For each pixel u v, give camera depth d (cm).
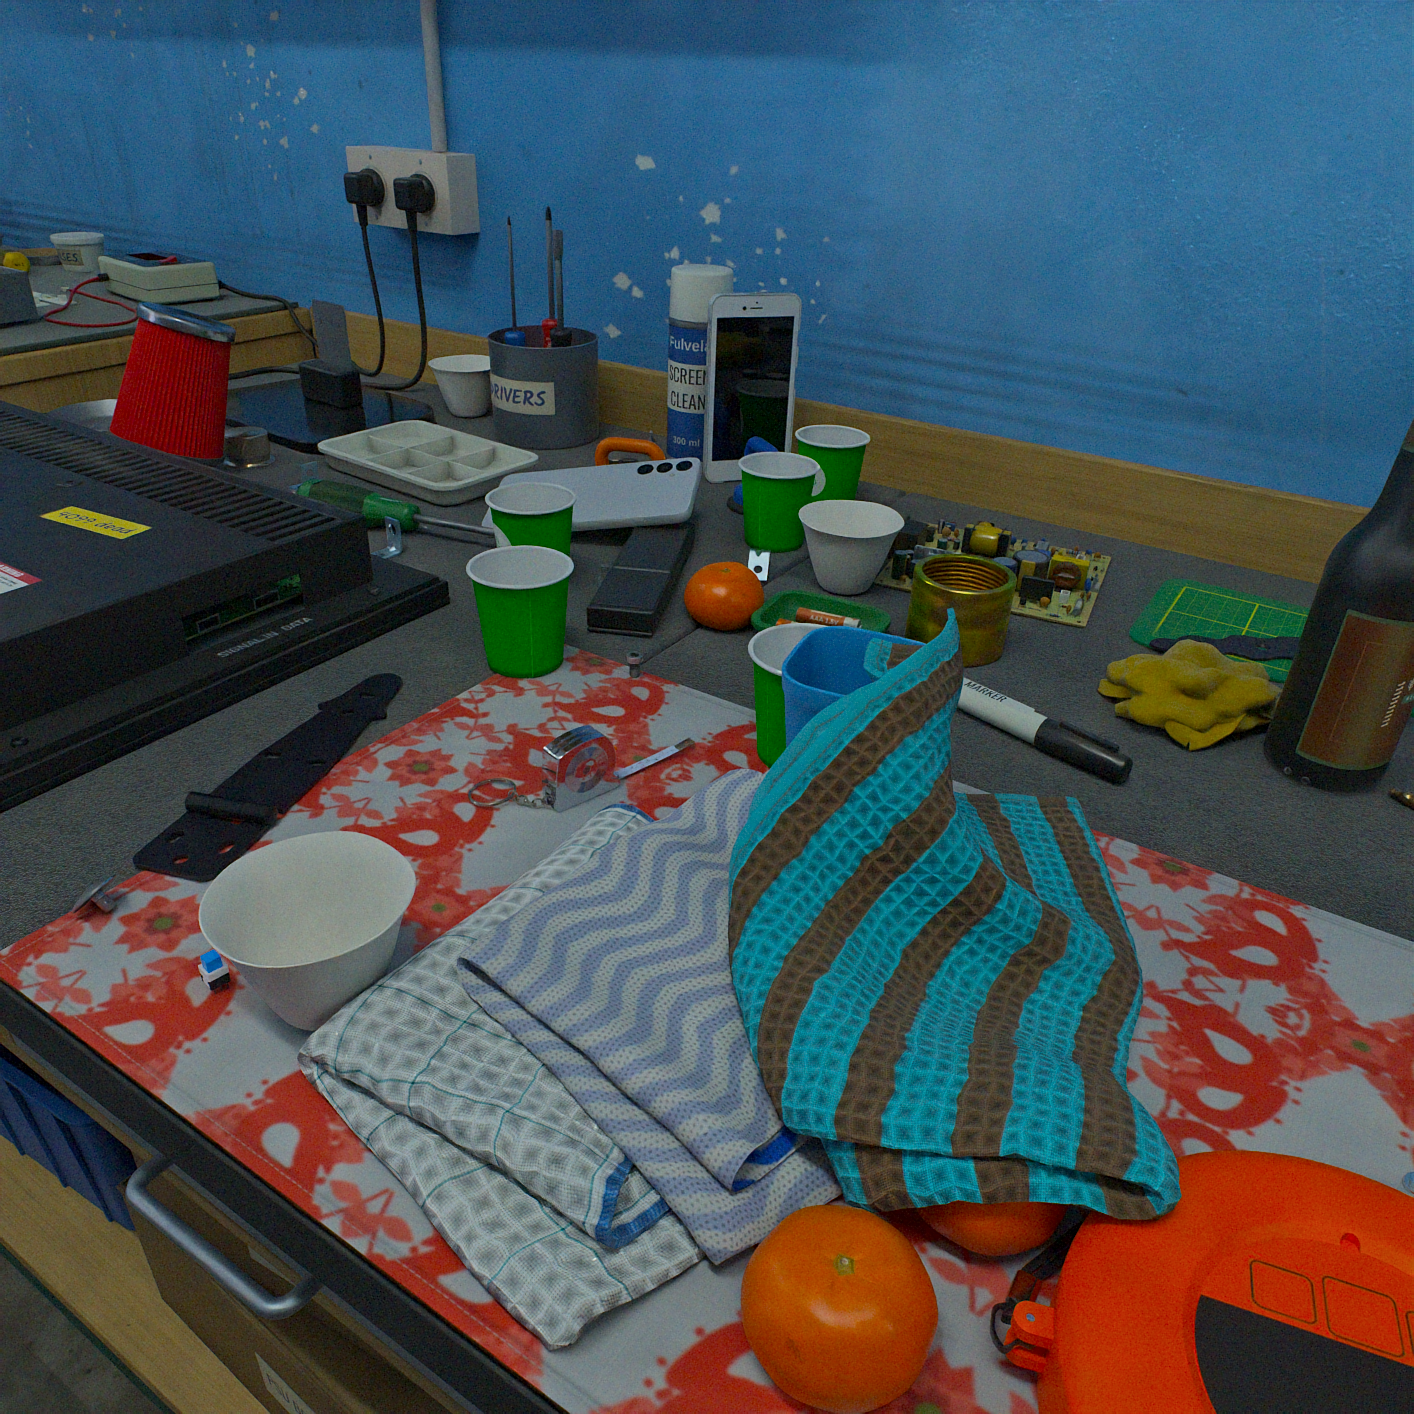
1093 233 82.9
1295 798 56.1
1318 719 55.0
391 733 58.3
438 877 48.1
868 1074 33.6
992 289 88.7
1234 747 60.3
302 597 68.8
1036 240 85.3
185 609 59.8
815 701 43.8
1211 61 74.5
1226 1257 29.8
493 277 116.5
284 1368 73.8
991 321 89.7
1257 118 74.4
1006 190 85.0
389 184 113.7
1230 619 74.5
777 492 79.9
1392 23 68.6
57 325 115.5
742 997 37.4
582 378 101.8
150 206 143.2
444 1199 32.7
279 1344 72.3
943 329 92.2
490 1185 33.3
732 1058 36.7
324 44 116.1
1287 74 72.5
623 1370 30.1
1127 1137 31.0
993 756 58.7
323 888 42.2
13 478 72.1
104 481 72.3
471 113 109.4
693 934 40.8
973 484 93.7
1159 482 85.2
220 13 122.4
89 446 79.0
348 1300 35.6
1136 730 61.6
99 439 80.1
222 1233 74.9
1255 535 83.0
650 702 62.1
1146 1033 41.5
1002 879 41.6
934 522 89.9
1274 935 46.7
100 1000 41.1
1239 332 80.2
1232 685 60.7
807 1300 28.3
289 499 70.6
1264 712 60.8
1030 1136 31.0
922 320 92.9
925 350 93.8
